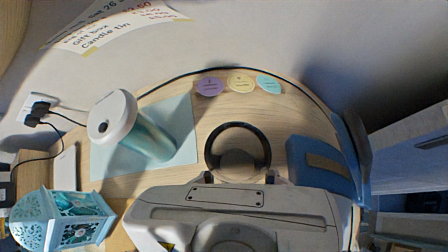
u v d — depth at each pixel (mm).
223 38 83
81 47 110
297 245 59
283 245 64
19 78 103
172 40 124
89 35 78
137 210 134
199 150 217
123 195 304
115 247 324
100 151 328
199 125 211
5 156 468
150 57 175
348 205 59
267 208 87
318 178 100
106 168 321
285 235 67
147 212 132
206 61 173
